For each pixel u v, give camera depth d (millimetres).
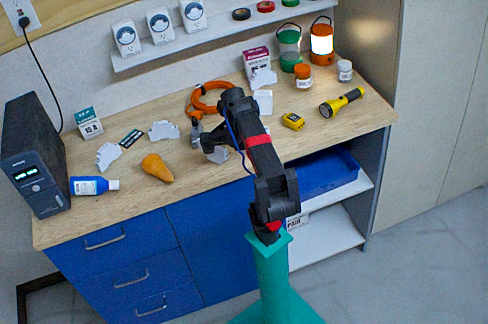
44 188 1228
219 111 1150
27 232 1929
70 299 2189
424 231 1979
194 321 1971
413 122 1452
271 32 1516
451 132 1563
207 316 1973
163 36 1327
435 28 1151
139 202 1286
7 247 1963
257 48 1484
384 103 1333
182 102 1549
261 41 1535
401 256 1930
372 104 1341
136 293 1661
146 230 1399
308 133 1317
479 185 1971
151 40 1380
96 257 1431
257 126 929
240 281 1813
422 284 1813
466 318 1650
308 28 1539
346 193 1632
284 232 1229
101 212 1294
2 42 1245
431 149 1607
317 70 1511
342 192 1639
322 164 1745
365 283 1893
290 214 885
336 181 1621
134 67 1480
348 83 1431
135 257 1489
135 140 1466
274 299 1440
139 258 1499
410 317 1733
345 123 1311
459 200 2034
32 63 1352
